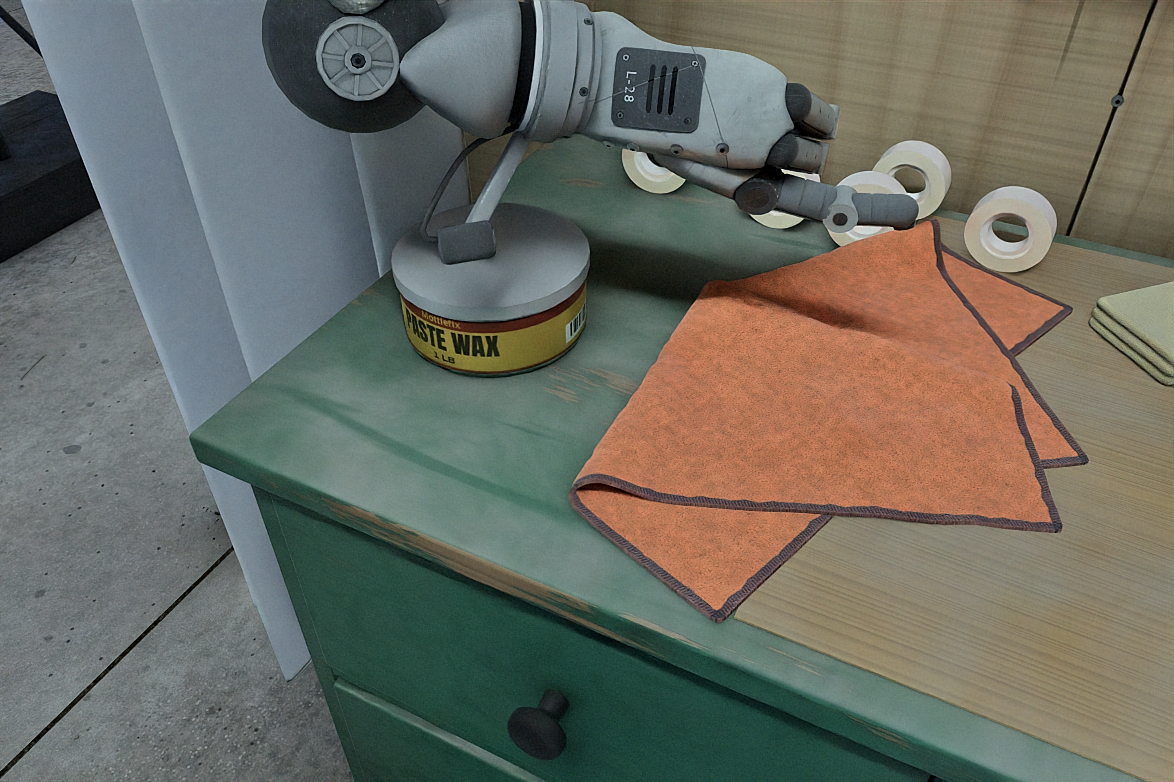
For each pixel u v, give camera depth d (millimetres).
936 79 664
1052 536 445
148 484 1668
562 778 573
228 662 1385
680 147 422
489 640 512
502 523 455
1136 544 441
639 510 458
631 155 697
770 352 535
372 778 737
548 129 414
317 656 656
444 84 381
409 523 456
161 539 1569
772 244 652
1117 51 602
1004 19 621
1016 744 365
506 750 587
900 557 436
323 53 365
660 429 493
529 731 487
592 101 411
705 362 539
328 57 366
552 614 465
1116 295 561
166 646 1407
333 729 1301
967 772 364
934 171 644
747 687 400
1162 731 367
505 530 452
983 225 612
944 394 508
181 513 1614
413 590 518
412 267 537
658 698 466
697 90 409
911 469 471
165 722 1310
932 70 661
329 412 519
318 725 1306
